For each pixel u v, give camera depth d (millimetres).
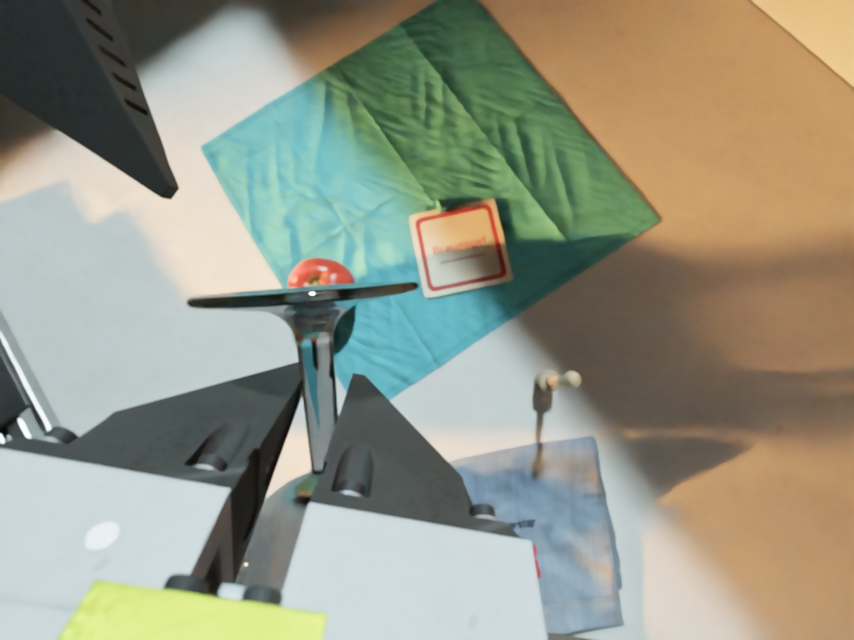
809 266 416
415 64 492
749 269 420
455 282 438
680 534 382
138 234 481
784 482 383
